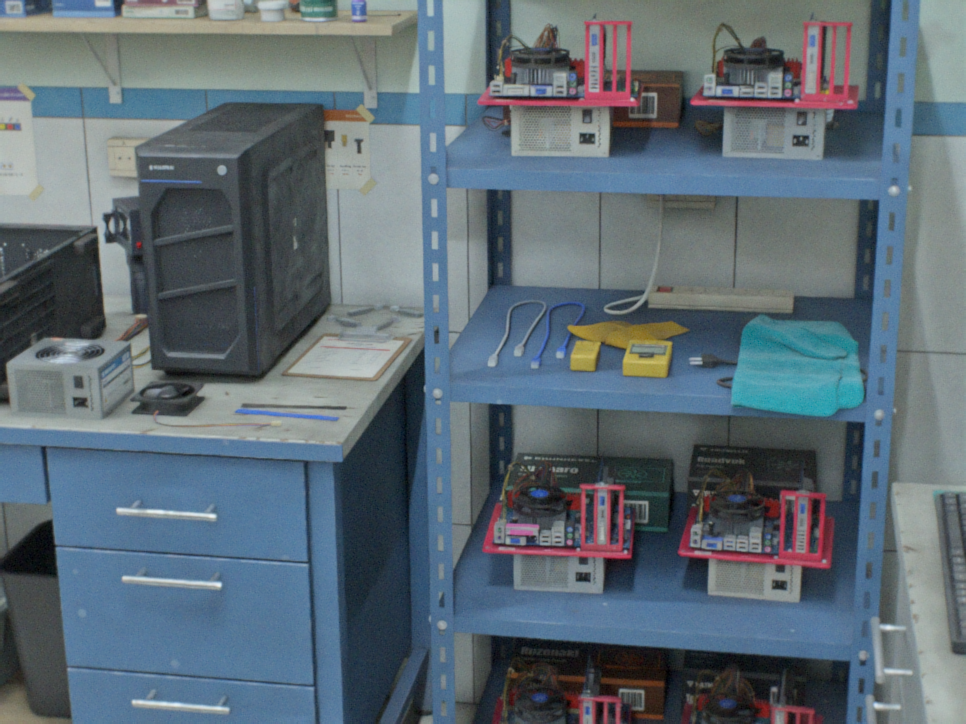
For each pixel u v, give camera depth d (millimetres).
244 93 3151
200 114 3178
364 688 2992
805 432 3159
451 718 2789
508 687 2976
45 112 3232
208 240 2702
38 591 2976
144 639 2685
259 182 2720
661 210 2941
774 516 2839
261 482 2564
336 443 2509
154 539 2627
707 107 3008
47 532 3188
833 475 3175
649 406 2567
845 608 2746
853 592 2802
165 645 2682
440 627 2734
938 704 1749
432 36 3056
